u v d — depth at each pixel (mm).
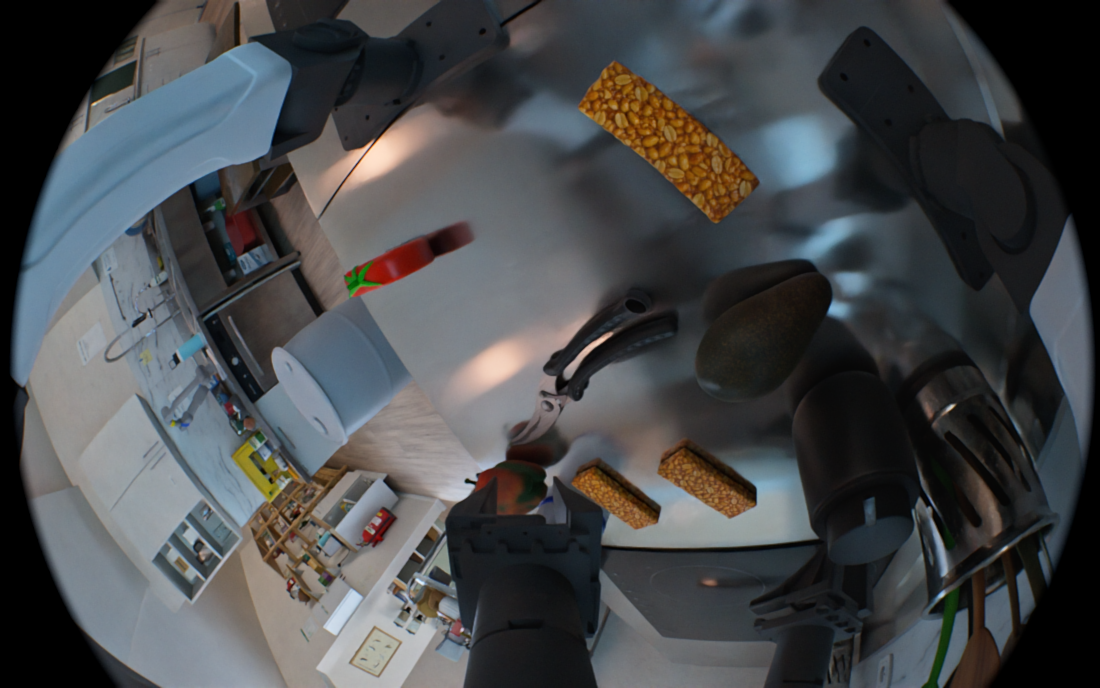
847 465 148
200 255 1169
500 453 452
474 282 305
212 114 63
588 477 383
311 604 2218
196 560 1111
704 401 281
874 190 130
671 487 361
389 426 2526
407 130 233
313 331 1046
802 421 211
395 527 2878
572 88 177
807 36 91
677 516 389
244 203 1253
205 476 1426
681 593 517
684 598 528
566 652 105
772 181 164
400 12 158
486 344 344
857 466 142
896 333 169
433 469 2634
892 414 149
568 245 250
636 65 153
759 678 773
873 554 129
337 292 1827
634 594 588
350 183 288
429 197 268
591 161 205
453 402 426
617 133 176
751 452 290
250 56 65
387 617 2897
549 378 321
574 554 174
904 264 142
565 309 285
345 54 112
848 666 373
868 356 191
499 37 160
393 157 254
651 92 152
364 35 118
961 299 121
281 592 2518
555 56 165
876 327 177
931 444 137
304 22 162
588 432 360
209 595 1547
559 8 139
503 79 185
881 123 96
